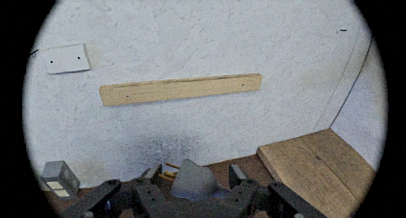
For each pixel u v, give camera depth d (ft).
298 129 1.943
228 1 0.906
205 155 1.679
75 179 1.299
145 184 0.355
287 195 0.315
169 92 1.067
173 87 1.055
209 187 0.446
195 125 1.394
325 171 1.583
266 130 1.744
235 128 1.572
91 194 0.288
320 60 1.391
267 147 1.851
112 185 0.336
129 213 1.304
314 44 1.267
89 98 0.988
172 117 1.272
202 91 1.139
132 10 0.795
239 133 1.635
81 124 1.070
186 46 0.991
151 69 1.009
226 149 1.726
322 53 1.350
